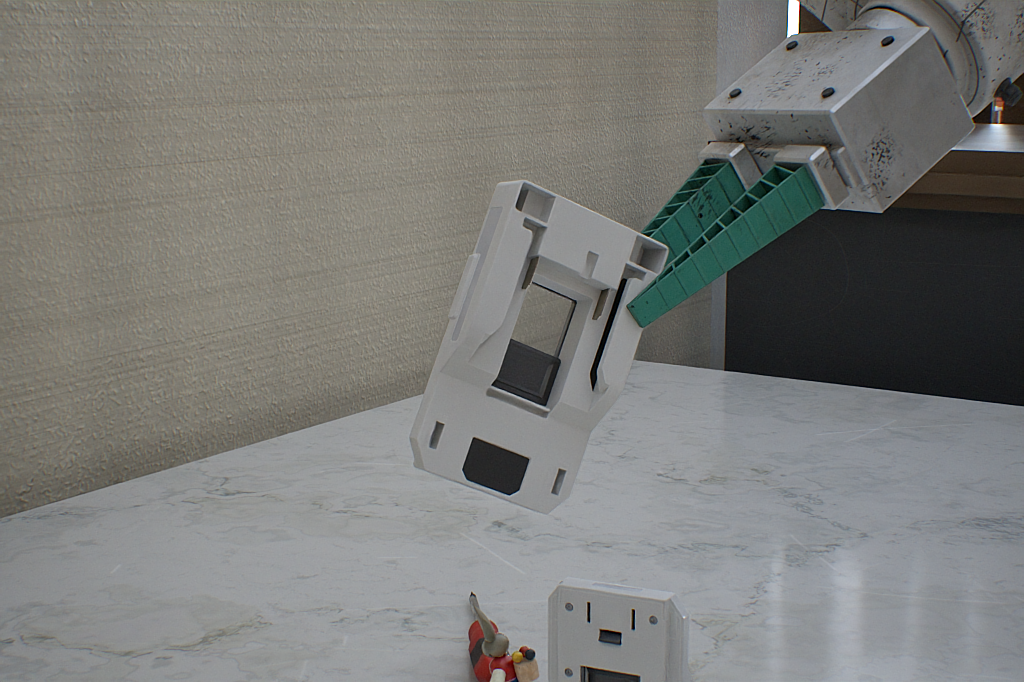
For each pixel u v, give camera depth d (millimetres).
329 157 1928
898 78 744
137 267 1682
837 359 2319
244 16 1782
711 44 2758
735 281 2385
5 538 1438
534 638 1197
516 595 1290
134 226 1673
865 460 1705
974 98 800
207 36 1737
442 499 1560
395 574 1341
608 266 726
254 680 1118
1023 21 784
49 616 1243
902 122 748
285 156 1861
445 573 1343
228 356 1812
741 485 1609
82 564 1366
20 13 1525
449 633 1207
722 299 2890
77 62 1589
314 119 1899
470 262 718
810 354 2340
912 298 2248
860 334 2295
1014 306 2175
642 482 1620
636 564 1366
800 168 739
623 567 1358
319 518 1498
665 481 1624
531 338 2354
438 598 1283
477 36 2166
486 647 1002
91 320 1635
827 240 2301
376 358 2043
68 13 1574
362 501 1553
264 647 1179
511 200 707
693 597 1285
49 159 1570
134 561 1374
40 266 1573
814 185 743
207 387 1788
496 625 1223
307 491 1588
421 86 2070
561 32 2345
